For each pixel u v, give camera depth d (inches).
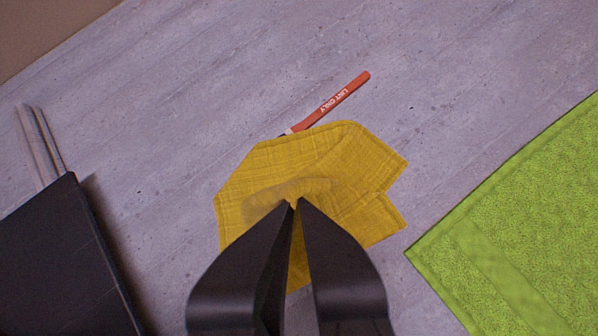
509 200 7.51
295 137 8.57
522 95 8.47
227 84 9.87
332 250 2.67
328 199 6.09
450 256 7.30
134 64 10.66
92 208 9.13
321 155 8.64
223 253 2.81
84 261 7.57
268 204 5.44
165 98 10.03
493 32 9.21
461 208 7.61
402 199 8.02
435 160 8.23
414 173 8.19
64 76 10.94
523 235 7.23
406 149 8.43
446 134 8.41
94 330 7.01
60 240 7.84
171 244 8.46
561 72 8.53
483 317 6.82
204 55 10.37
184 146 9.37
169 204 8.84
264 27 10.41
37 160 9.00
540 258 7.03
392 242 7.72
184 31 10.83
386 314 2.08
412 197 8.01
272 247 2.90
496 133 8.24
